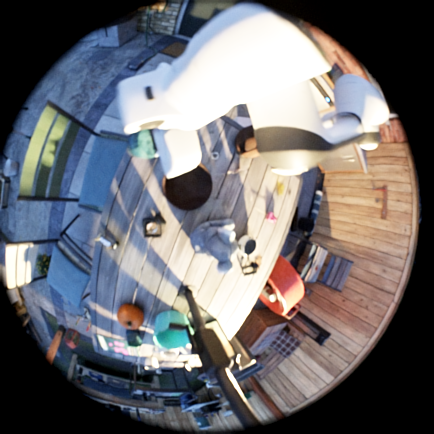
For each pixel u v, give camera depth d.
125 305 0.470
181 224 0.552
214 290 0.629
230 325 0.714
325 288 1.336
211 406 1.110
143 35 0.693
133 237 0.484
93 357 1.038
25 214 0.649
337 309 1.019
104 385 0.981
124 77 0.844
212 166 0.544
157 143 0.227
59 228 0.877
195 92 0.096
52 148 0.314
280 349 1.326
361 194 1.189
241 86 0.075
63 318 0.884
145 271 0.513
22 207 0.616
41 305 0.726
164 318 0.513
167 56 0.920
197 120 0.138
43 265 0.627
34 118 0.467
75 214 0.938
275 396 0.747
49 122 0.233
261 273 0.712
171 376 1.587
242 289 0.686
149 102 0.107
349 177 1.420
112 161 0.596
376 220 0.901
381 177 0.851
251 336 1.474
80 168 0.900
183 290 0.576
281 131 0.119
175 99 0.107
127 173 0.446
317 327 0.943
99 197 0.608
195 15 0.470
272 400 0.712
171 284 0.556
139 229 0.488
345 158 1.242
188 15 0.470
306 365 0.860
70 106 0.695
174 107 0.117
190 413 1.332
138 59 0.823
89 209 0.645
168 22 0.555
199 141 0.512
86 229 0.994
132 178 0.455
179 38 0.867
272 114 0.117
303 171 1.741
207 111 0.119
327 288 1.316
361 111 0.088
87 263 0.668
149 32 0.697
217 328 0.661
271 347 1.538
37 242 0.384
